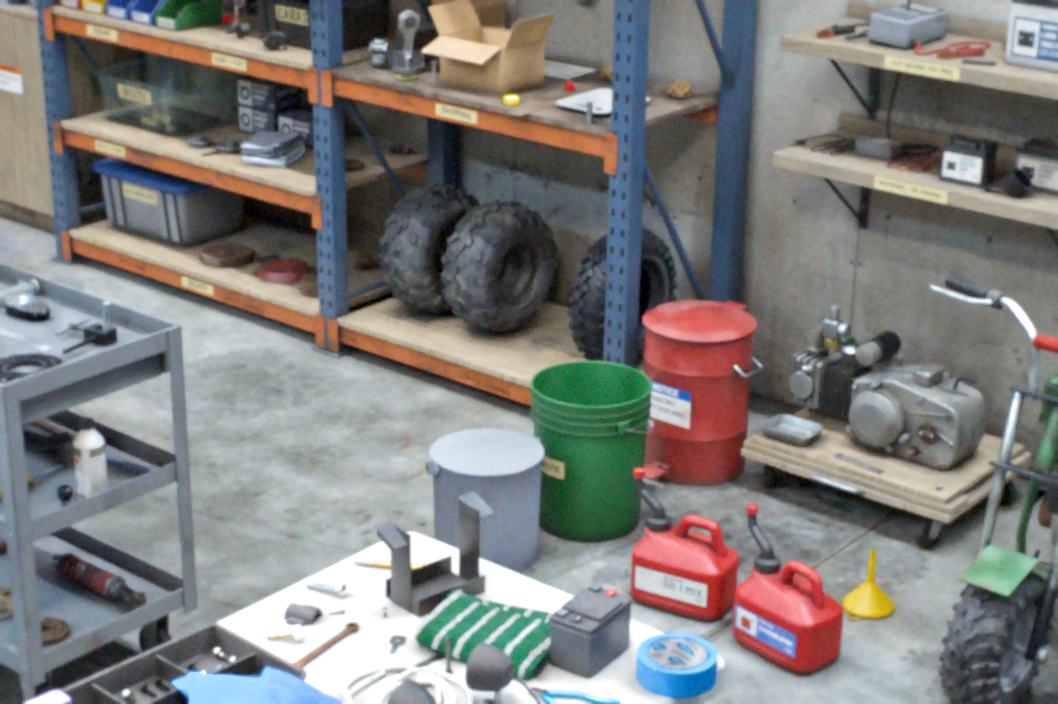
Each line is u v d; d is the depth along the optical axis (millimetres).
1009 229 4913
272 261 6170
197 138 6130
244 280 6106
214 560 4594
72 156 6492
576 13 5614
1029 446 5053
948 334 5115
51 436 4084
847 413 4922
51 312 4023
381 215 6377
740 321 4960
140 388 5578
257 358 5812
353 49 5758
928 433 4734
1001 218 4919
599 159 5713
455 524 4499
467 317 5595
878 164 4820
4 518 3667
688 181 5525
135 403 5474
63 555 4153
